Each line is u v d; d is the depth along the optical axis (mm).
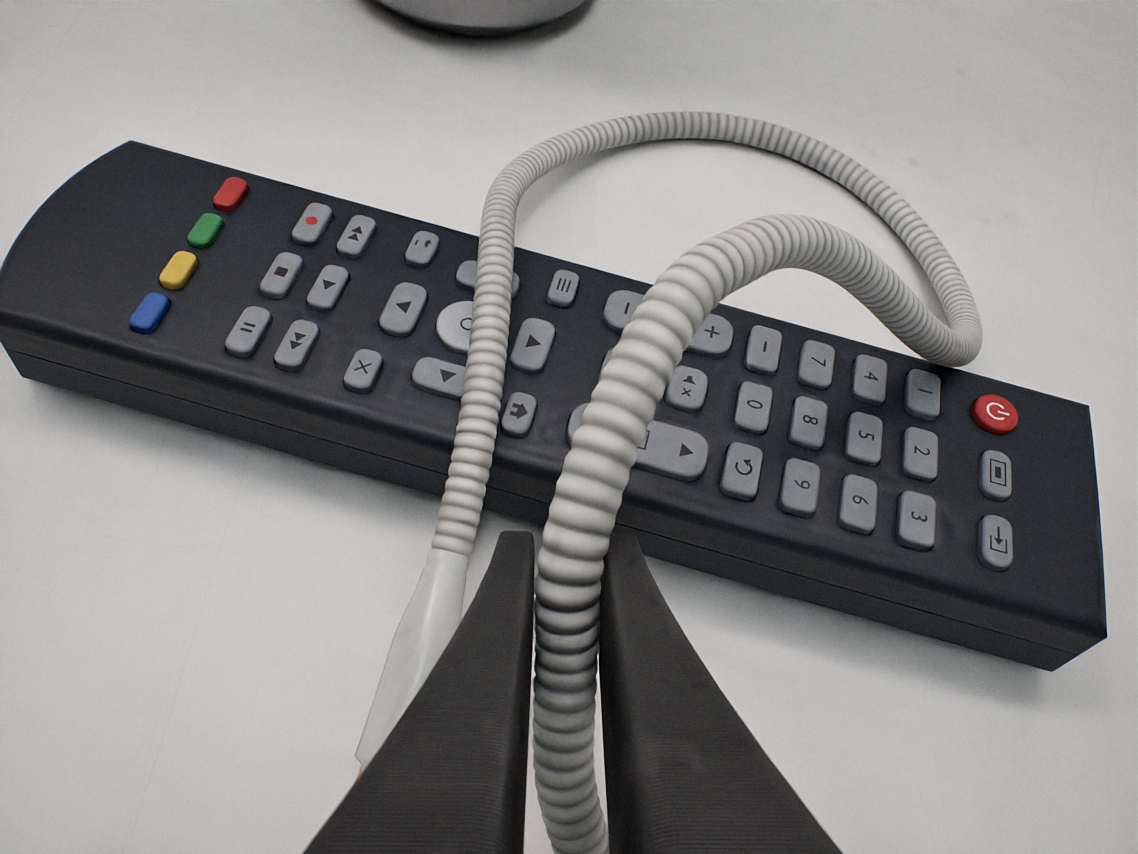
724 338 179
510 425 162
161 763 149
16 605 160
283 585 168
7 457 175
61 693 153
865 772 163
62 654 156
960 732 169
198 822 145
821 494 164
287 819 147
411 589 170
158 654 158
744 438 168
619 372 95
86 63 236
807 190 244
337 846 55
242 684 158
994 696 174
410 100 243
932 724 169
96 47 239
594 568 93
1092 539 166
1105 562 193
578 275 185
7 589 161
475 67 254
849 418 173
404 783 60
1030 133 270
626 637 80
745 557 166
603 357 174
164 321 167
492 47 260
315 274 176
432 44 257
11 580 162
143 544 169
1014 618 160
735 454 165
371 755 141
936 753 166
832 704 169
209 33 248
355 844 55
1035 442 177
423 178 228
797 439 168
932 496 167
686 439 165
